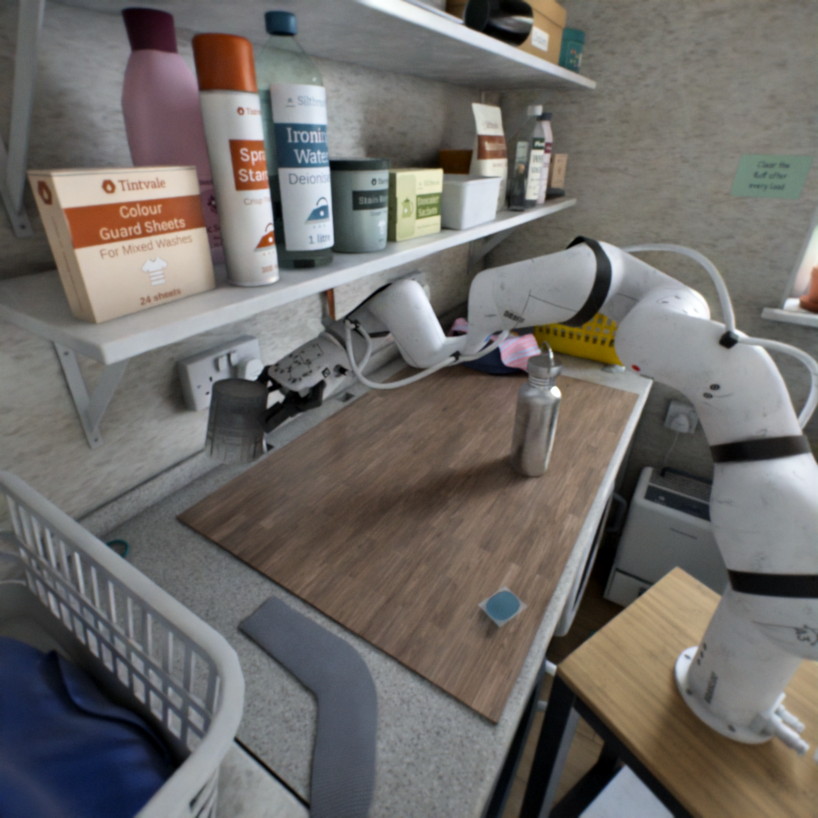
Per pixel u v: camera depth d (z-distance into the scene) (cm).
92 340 38.7
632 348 50.1
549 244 157.1
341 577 66.2
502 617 61.0
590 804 104.8
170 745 45.2
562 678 69.5
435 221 84.6
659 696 66.3
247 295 50.2
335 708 51.0
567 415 106.2
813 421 136.1
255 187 49.2
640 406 111.2
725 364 46.6
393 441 96.1
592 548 144.0
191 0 51.0
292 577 66.1
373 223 68.0
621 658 71.0
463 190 84.9
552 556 70.1
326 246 60.4
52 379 62.5
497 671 54.8
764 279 129.6
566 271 54.1
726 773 58.3
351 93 94.4
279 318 93.9
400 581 65.8
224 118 45.5
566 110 139.7
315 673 54.2
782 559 44.4
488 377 122.7
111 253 41.6
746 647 57.5
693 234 134.5
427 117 118.5
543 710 99.4
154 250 45.1
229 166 47.4
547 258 56.9
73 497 68.9
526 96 144.0
